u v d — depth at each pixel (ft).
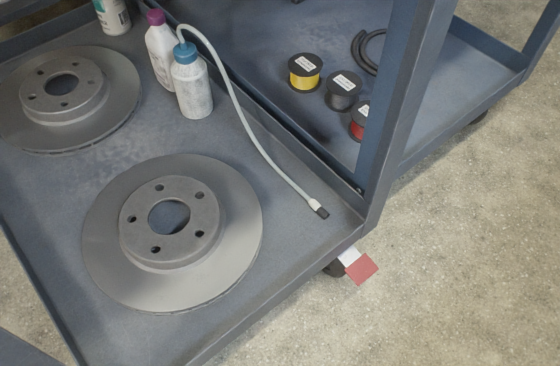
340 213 2.493
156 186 2.447
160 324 2.183
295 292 2.723
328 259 2.273
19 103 2.931
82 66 2.978
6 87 3.016
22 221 2.522
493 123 3.404
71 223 2.506
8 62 3.256
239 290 2.266
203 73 2.647
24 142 2.748
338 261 2.535
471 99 2.931
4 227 2.388
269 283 2.282
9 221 2.524
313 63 2.941
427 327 2.587
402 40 1.644
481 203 3.026
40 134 2.780
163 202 2.565
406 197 3.068
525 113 3.450
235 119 2.894
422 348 2.524
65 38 3.385
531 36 2.831
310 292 2.720
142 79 3.120
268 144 2.774
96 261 2.300
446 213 2.992
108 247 2.342
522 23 4.029
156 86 3.078
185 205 2.550
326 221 2.468
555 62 3.745
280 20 3.431
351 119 2.866
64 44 3.348
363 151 2.243
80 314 2.221
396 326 2.595
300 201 2.543
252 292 2.258
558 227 2.912
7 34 4.148
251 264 2.317
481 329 2.572
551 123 3.388
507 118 3.427
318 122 2.860
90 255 2.320
